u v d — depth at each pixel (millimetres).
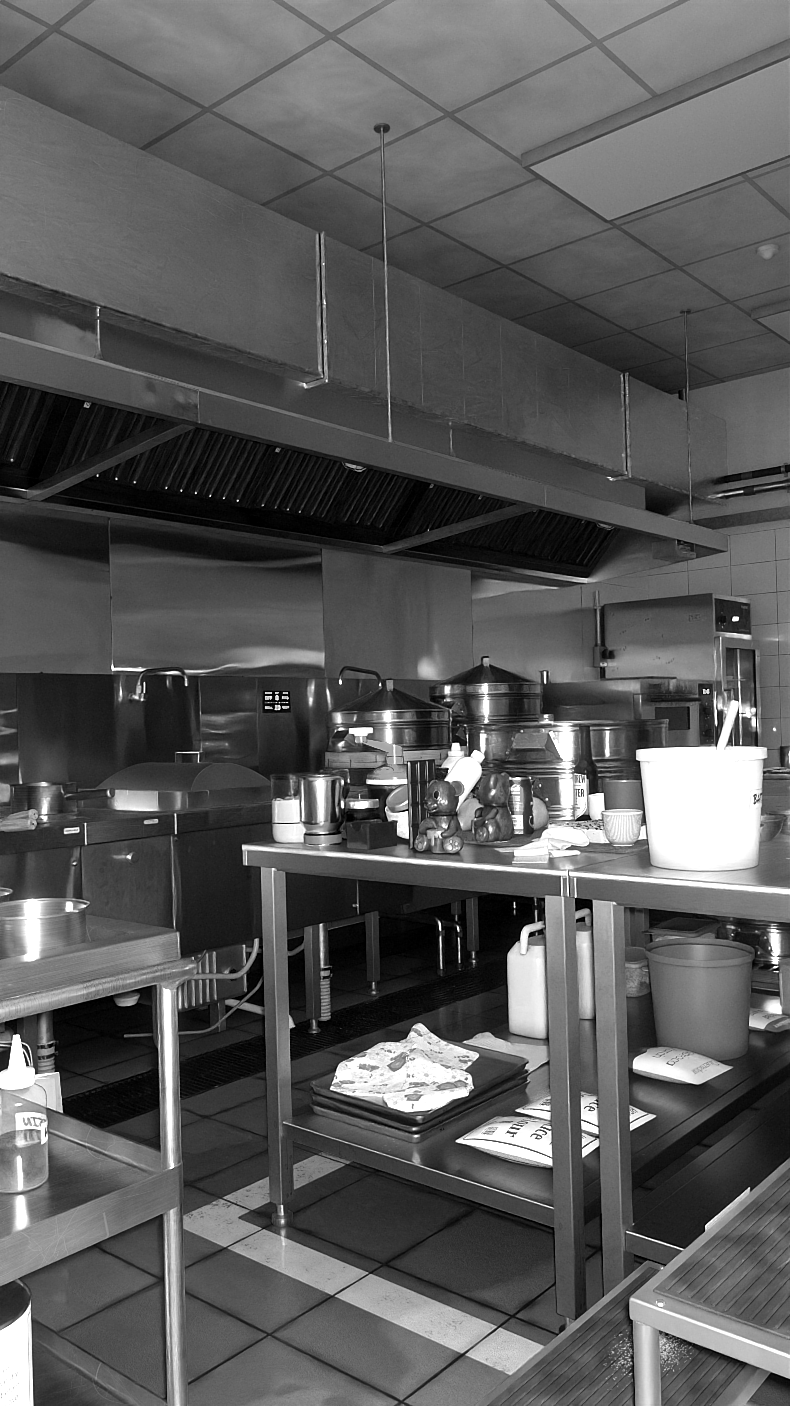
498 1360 1766
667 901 1648
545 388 5390
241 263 3869
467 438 5048
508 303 5606
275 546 4774
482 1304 1936
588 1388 1241
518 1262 2082
